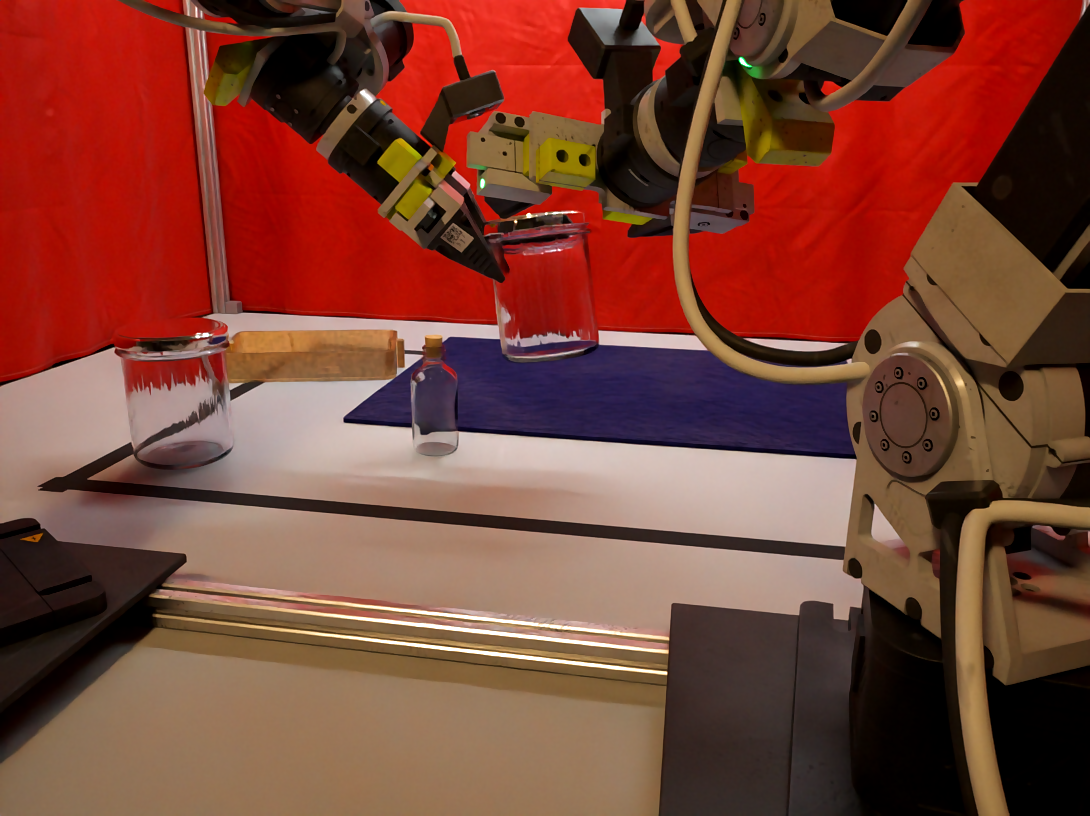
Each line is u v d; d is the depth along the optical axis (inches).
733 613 17.34
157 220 46.72
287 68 23.21
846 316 46.57
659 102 17.67
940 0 13.31
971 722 8.05
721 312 47.61
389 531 23.12
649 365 40.44
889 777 11.41
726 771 12.94
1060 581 11.80
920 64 13.32
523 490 26.01
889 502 11.66
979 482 10.01
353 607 17.91
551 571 21.10
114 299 43.49
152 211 46.03
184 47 47.63
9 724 15.29
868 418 11.75
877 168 44.34
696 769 12.98
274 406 33.80
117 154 42.57
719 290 47.32
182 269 49.28
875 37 12.63
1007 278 9.55
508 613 19.18
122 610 17.32
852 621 16.38
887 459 11.46
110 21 41.45
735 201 22.79
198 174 49.62
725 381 37.91
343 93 23.70
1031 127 9.22
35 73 37.17
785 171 45.11
